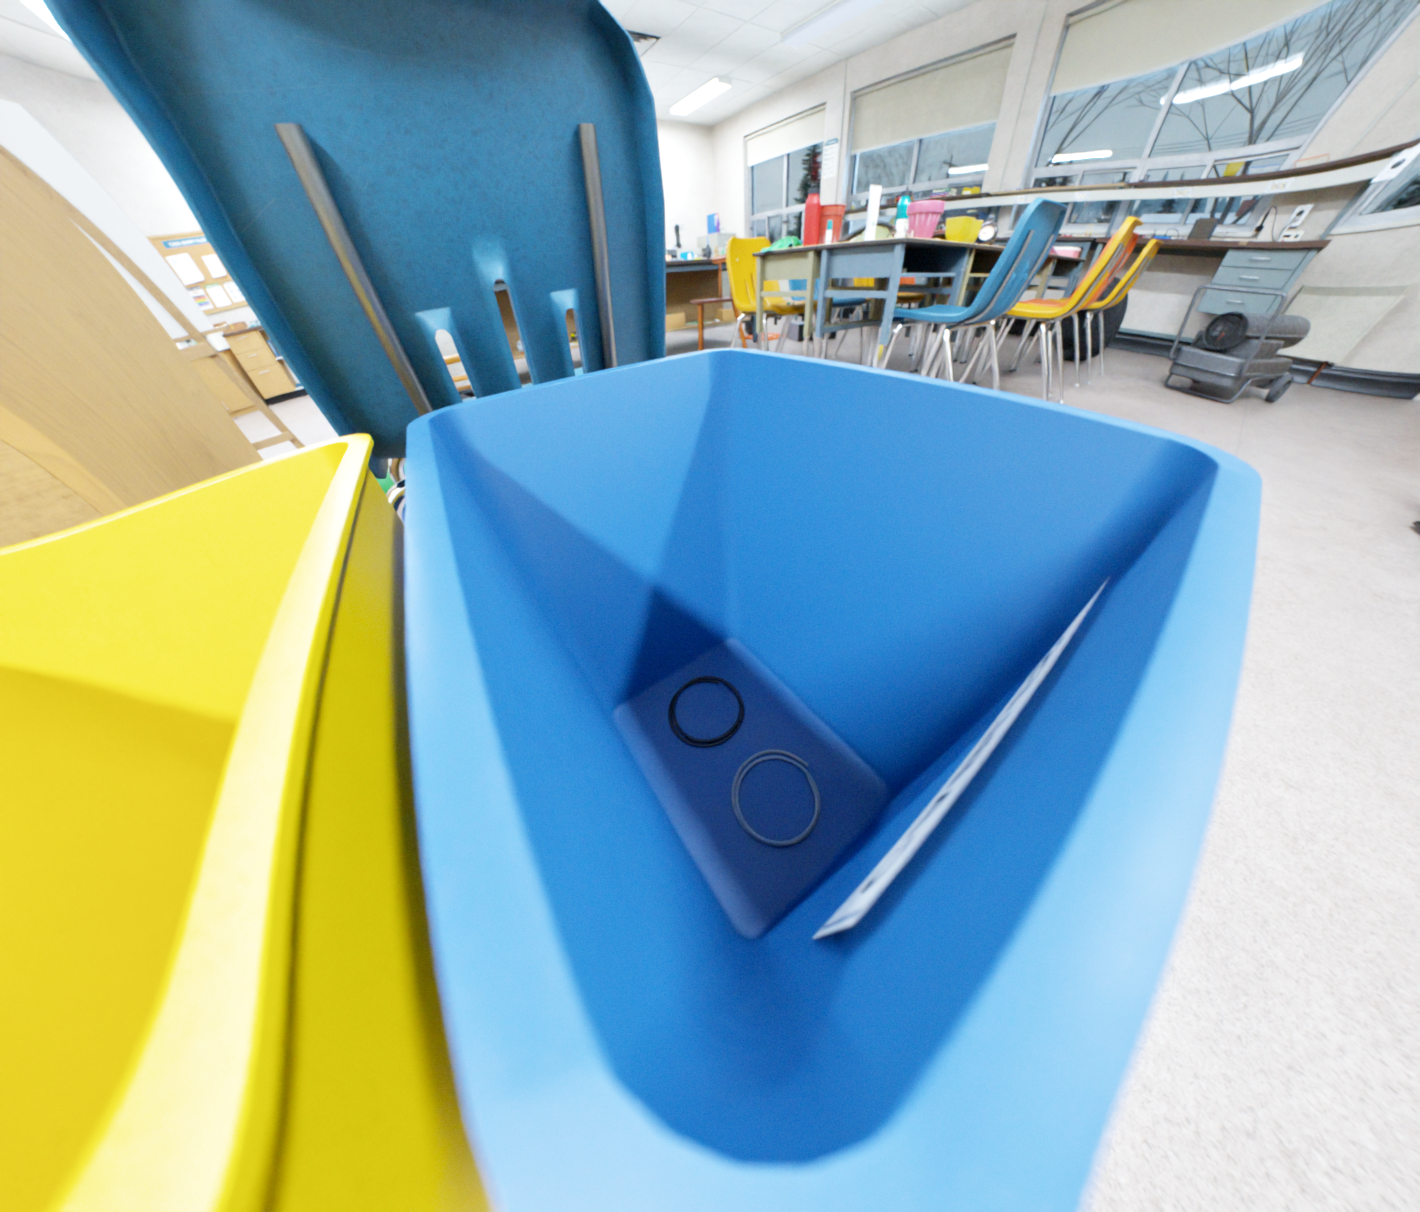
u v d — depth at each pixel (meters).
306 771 0.082
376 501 0.239
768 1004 0.100
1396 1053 0.273
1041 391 2.025
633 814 0.189
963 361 2.622
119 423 0.241
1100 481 0.193
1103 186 2.617
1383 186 1.840
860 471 0.327
